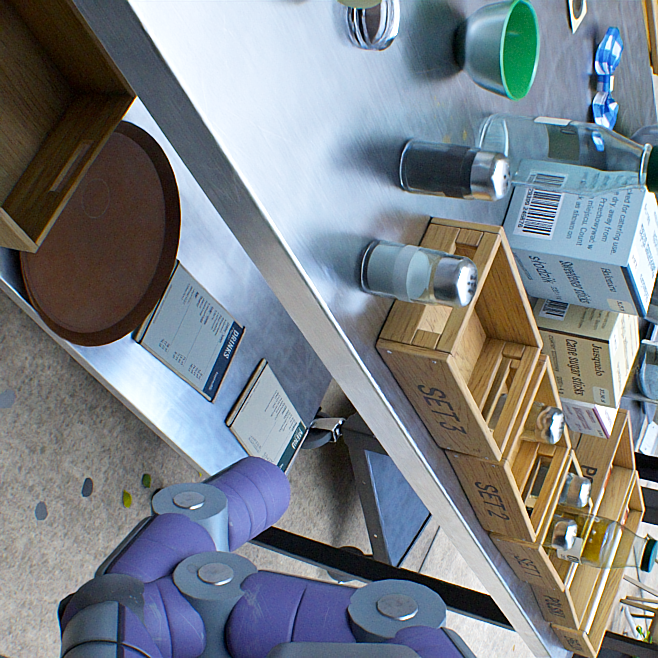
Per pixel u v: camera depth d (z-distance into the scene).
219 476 0.244
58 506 1.669
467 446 0.840
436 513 0.982
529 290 0.997
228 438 1.676
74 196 1.218
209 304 1.537
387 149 0.673
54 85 1.135
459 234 0.744
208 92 0.486
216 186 0.546
